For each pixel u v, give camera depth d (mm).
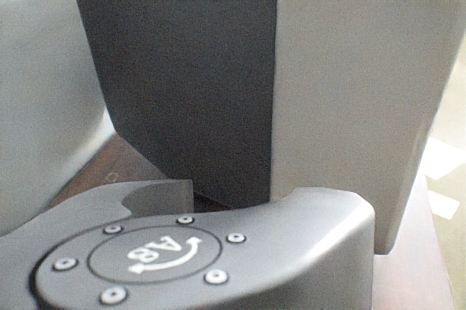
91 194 117
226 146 363
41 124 454
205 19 300
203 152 385
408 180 309
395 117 280
